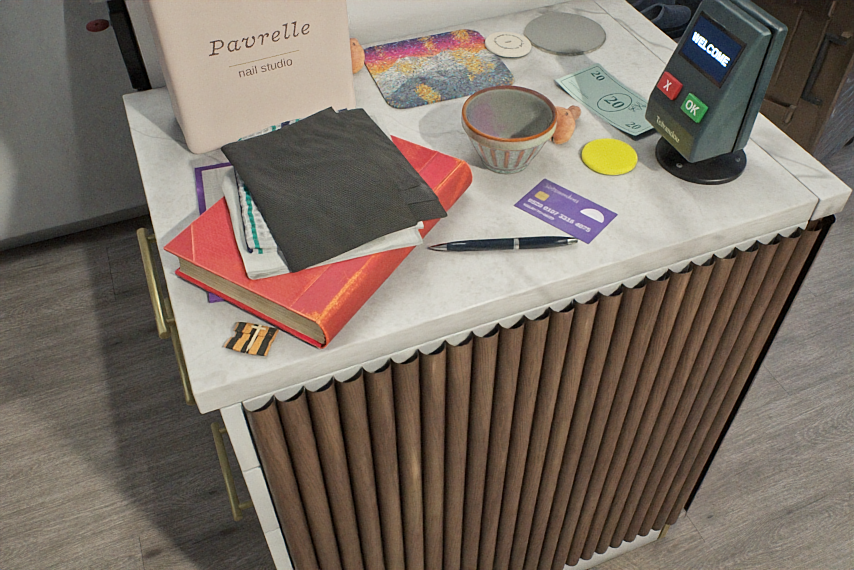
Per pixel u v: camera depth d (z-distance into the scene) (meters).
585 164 0.802
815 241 0.830
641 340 0.799
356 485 0.785
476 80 0.906
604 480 1.021
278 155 0.721
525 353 0.739
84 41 1.489
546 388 0.794
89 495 1.381
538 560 1.133
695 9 2.560
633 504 1.118
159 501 1.372
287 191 0.684
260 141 0.731
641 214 0.750
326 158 0.718
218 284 0.666
